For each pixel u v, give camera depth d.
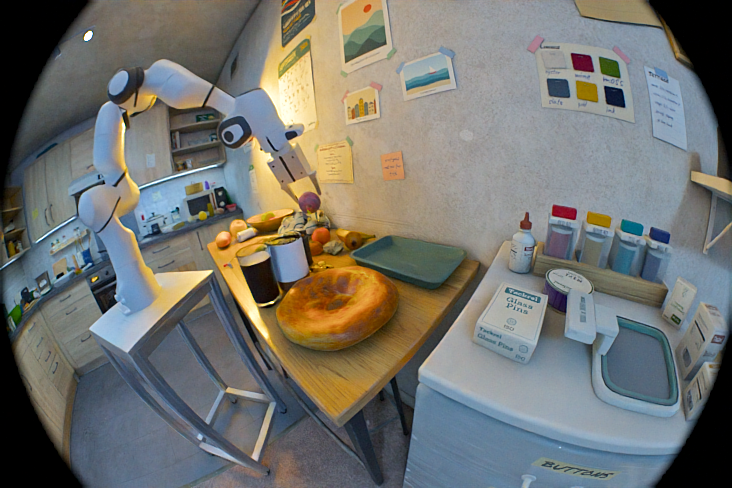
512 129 0.346
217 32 0.849
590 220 0.211
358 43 0.490
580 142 0.255
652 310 0.121
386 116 0.541
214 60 1.207
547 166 0.323
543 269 0.267
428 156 0.505
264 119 0.447
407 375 0.890
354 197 0.742
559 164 0.303
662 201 0.143
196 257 1.638
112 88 0.174
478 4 0.246
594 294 0.203
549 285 0.214
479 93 0.359
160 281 0.578
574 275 0.211
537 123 0.304
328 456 0.716
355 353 0.290
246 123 0.440
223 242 0.784
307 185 0.925
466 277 0.443
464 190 0.473
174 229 1.438
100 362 0.822
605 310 0.128
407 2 0.338
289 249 0.430
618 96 0.151
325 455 0.721
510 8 0.209
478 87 0.354
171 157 1.439
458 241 0.529
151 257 1.301
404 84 0.464
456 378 0.159
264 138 0.479
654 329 0.092
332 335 0.280
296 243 0.441
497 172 0.404
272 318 0.376
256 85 0.997
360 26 0.456
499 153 0.385
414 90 0.455
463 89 0.378
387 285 0.372
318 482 0.586
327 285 0.411
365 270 0.415
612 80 0.145
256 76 0.969
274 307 0.409
